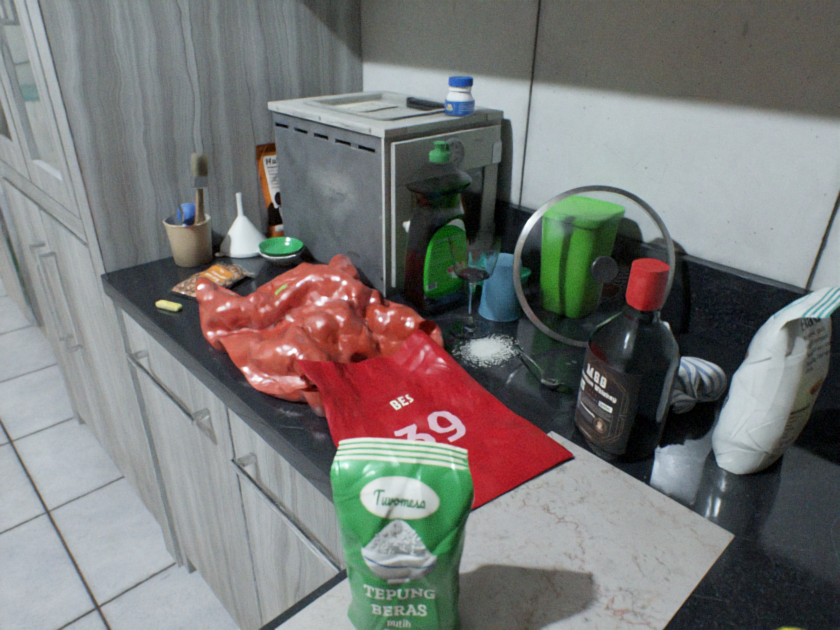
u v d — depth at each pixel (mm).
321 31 1249
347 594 525
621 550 571
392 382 810
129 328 1167
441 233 934
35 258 1440
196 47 1091
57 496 1706
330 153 1040
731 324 899
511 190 1151
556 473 663
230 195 1239
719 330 915
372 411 753
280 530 889
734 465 667
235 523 1049
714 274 894
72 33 956
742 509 621
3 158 1501
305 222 1172
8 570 1485
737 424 650
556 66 1001
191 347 890
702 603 523
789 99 775
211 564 1277
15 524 1614
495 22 1060
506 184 1155
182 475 1218
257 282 1095
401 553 435
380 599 454
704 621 508
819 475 668
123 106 1043
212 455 1022
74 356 1645
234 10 1114
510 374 838
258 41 1166
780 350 586
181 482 1243
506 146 1127
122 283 1082
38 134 1384
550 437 707
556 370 849
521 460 665
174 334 923
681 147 893
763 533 593
